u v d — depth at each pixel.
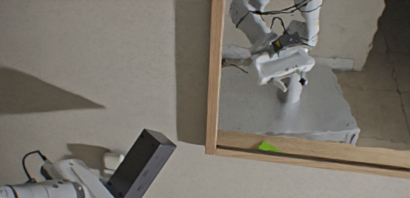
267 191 1.088
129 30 0.844
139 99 0.951
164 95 0.935
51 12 0.841
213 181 1.090
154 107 0.960
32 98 0.991
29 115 1.027
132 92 0.941
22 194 0.715
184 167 1.071
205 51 0.851
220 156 1.031
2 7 0.848
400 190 1.024
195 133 0.994
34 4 0.835
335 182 1.036
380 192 1.037
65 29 0.861
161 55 0.871
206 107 0.941
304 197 1.084
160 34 0.840
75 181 0.828
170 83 0.912
